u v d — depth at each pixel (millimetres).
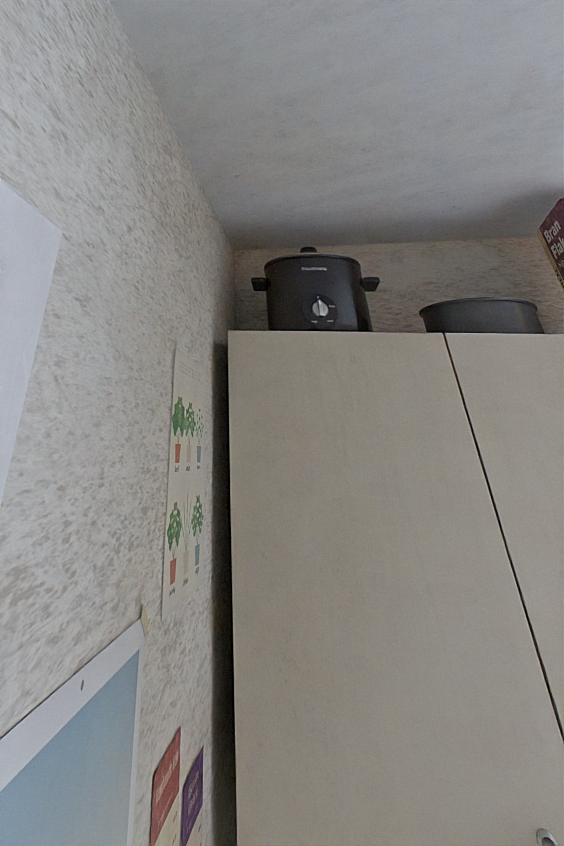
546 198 940
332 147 840
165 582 519
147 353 564
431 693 557
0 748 259
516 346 735
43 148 392
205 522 705
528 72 646
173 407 626
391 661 582
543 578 584
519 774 506
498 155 823
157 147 718
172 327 674
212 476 779
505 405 696
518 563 598
